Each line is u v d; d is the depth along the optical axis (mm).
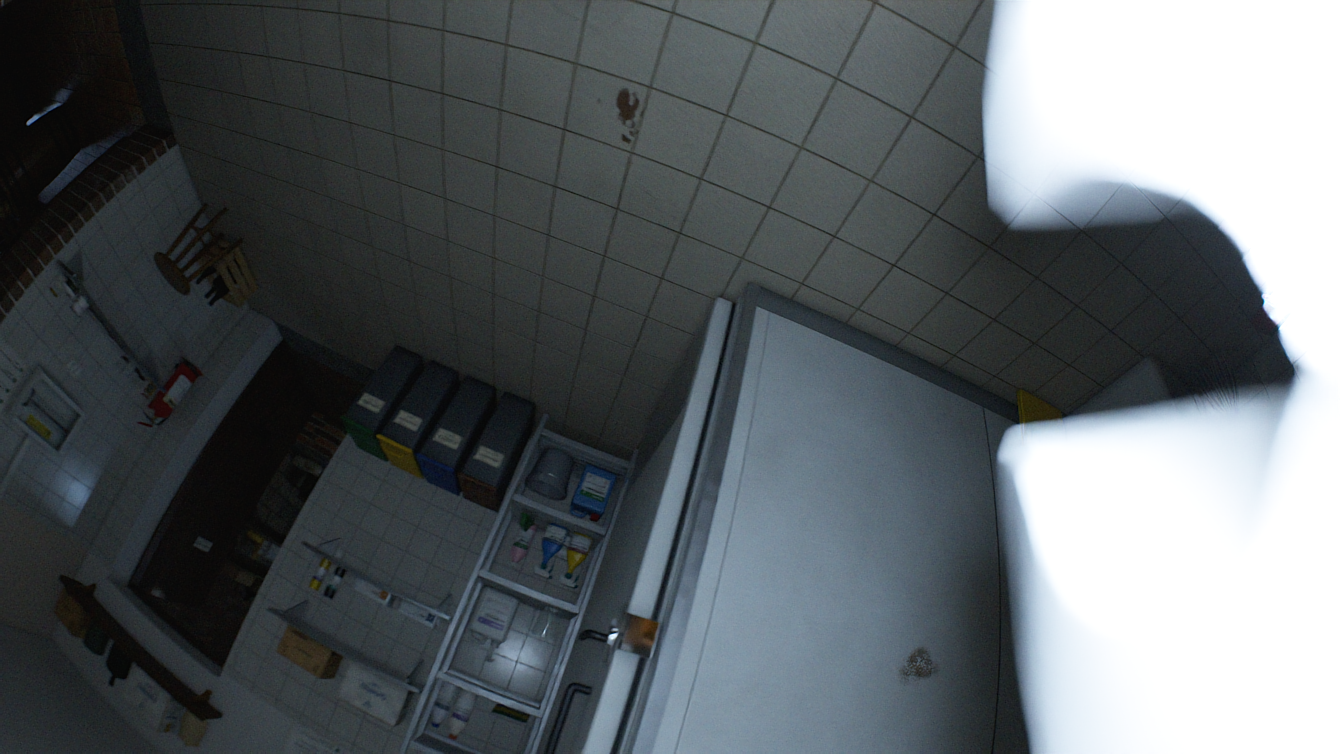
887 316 1455
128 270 1620
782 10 895
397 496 2413
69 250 1199
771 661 880
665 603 973
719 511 1055
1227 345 985
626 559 1282
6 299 874
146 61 1279
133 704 1125
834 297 1464
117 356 1671
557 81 1165
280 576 1962
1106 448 53
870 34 875
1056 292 1172
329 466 2381
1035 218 1042
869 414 1333
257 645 1718
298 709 1618
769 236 1368
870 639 947
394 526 2318
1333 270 478
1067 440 65
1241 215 707
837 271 1388
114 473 1741
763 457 1164
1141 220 898
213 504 2543
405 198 1624
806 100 1041
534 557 2441
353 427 2150
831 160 1139
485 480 2169
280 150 1573
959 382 1528
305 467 3656
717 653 870
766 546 1031
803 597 978
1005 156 54
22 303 975
